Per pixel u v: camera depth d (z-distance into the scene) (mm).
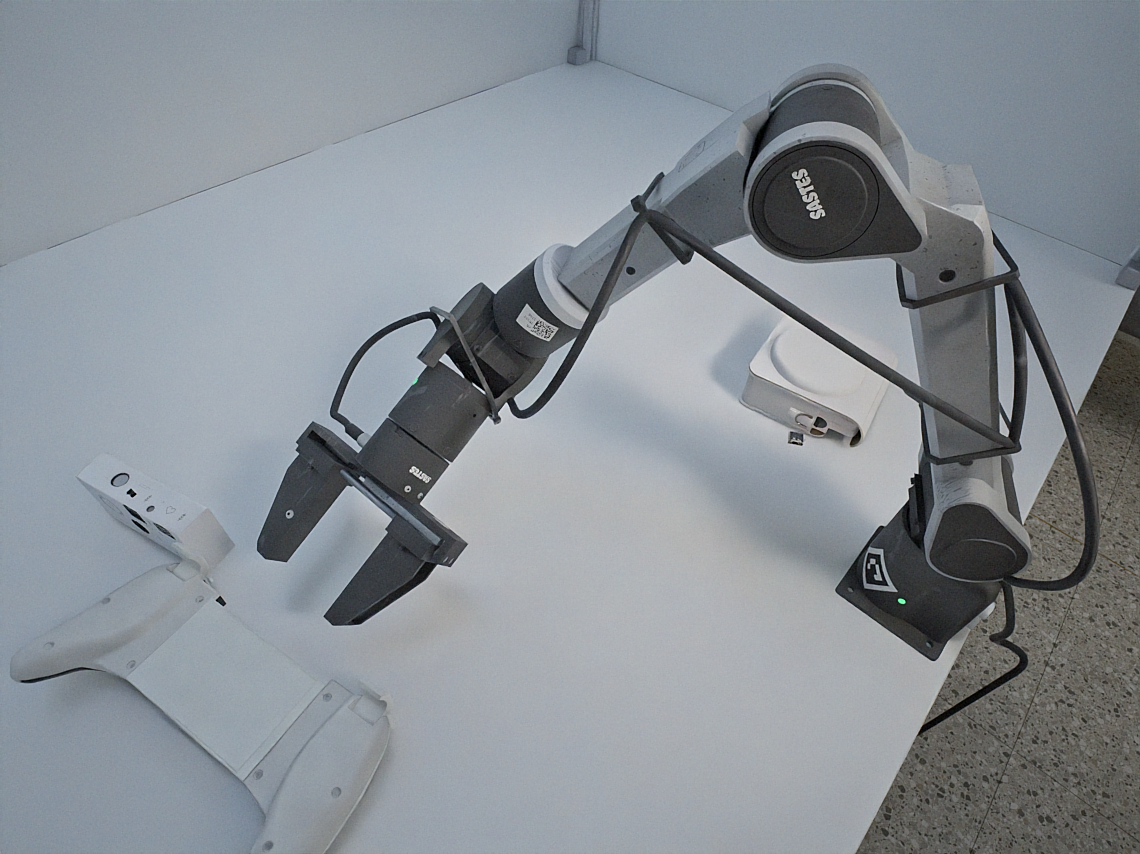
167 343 695
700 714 459
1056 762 1289
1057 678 1408
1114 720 1350
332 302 754
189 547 482
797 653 493
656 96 1208
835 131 259
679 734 449
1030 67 841
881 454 632
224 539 518
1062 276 861
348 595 419
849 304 795
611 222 376
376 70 1010
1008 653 1444
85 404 631
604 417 649
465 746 438
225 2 804
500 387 459
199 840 393
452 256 827
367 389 661
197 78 828
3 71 681
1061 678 1409
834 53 1002
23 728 431
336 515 558
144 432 611
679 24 1156
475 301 432
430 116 1107
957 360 335
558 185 962
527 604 511
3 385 643
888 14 922
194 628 449
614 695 466
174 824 398
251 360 683
